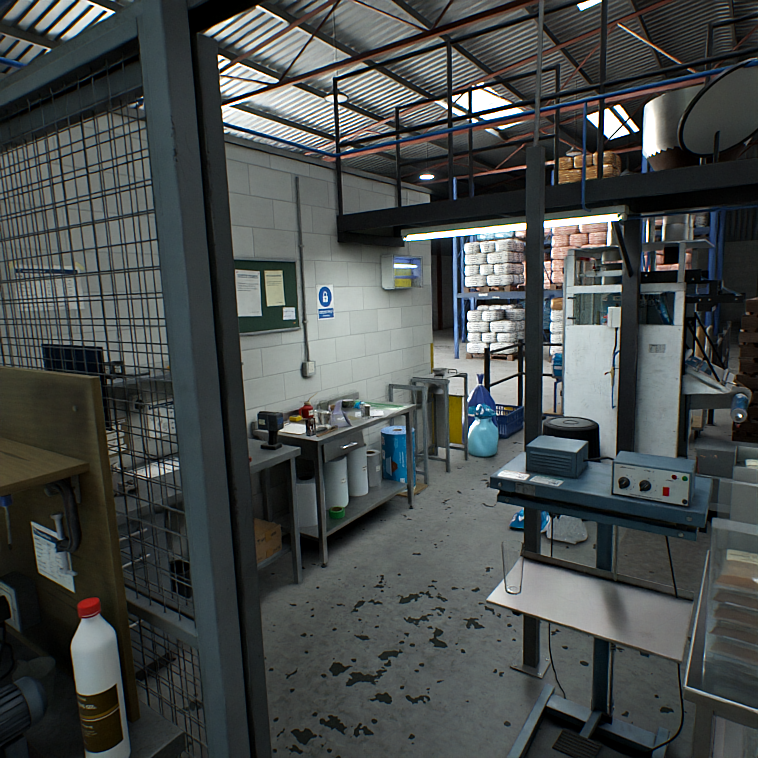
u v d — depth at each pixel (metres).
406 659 2.596
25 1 7.588
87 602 0.963
